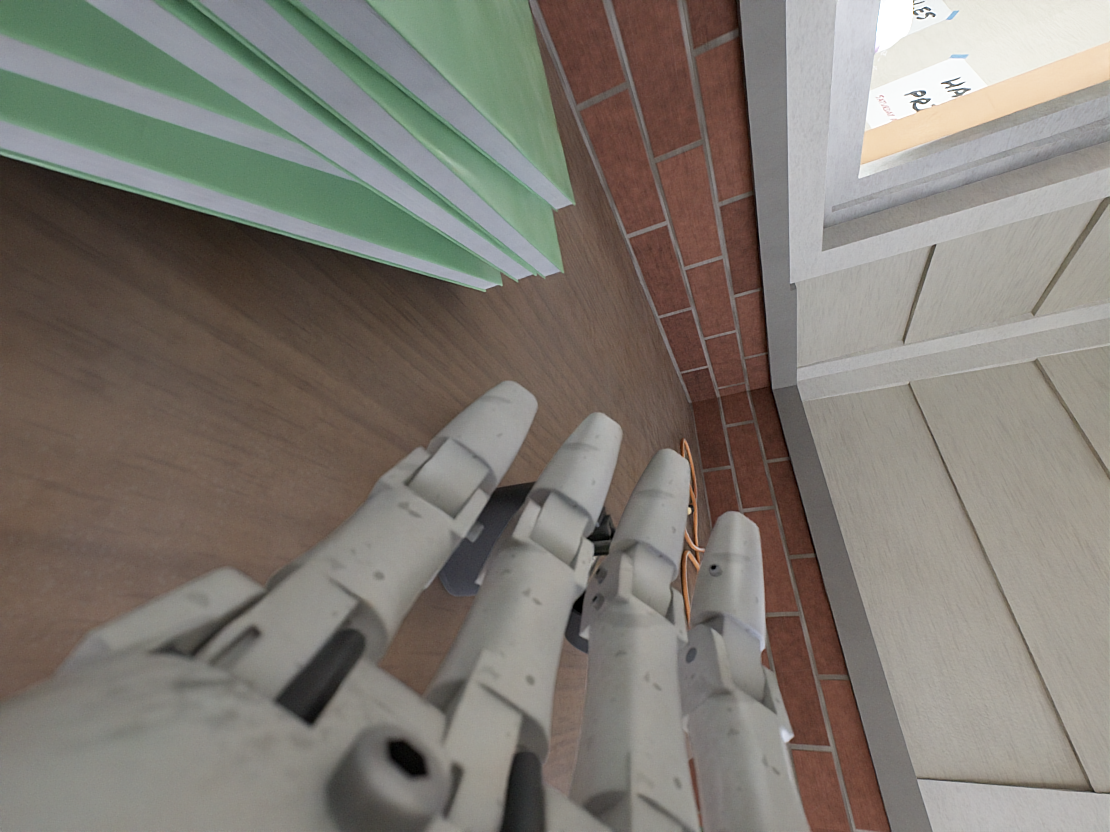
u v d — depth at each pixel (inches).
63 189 3.27
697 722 2.81
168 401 3.60
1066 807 24.63
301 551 4.36
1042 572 29.27
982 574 30.59
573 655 9.30
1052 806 24.83
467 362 7.81
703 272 29.98
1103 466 30.45
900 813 26.34
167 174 3.25
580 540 3.15
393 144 4.10
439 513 2.49
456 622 6.20
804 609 33.17
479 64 4.56
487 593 2.42
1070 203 25.29
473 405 3.39
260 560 4.00
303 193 4.32
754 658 3.28
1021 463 32.26
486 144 5.13
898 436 36.24
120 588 3.12
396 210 5.60
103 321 3.33
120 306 3.44
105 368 3.28
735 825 2.19
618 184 24.61
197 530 3.60
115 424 3.27
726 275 30.19
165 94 3.00
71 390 3.09
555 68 19.93
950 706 28.27
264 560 4.03
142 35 2.91
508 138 5.07
